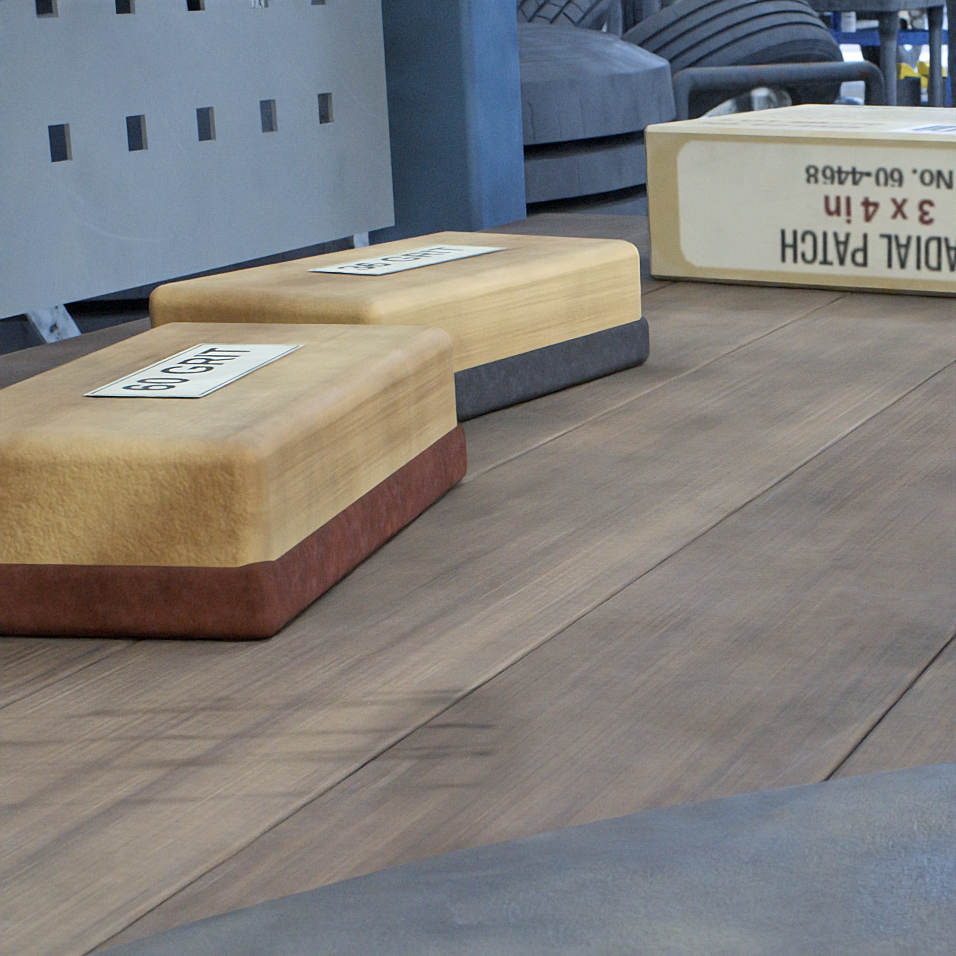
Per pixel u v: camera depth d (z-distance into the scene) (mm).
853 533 416
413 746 307
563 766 299
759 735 310
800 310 669
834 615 365
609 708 322
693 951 212
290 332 440
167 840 276
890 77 7751
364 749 306
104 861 270
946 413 521
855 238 697
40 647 351
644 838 241
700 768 298
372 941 209
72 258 687
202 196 749
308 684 333
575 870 230
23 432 352
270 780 295
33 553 353
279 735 312
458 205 865
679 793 289
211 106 751
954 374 568
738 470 466
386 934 210
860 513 431
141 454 348
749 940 214
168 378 392
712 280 721
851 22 12100
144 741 310
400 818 282
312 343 428
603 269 561
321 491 375
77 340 621
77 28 683
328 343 428
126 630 354
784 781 293
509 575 390
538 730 313
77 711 322
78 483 349
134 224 715
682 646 350
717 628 359
